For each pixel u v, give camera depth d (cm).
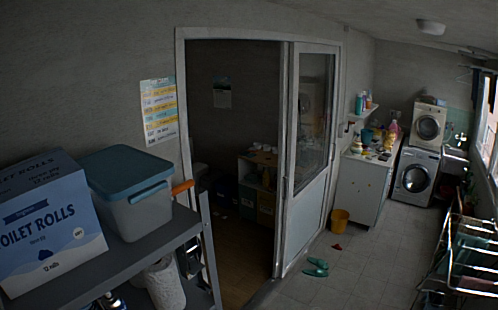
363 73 328.2
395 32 225.2
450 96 322.2
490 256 135.7
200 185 390.2
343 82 261.9
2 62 42.1
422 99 318.9
